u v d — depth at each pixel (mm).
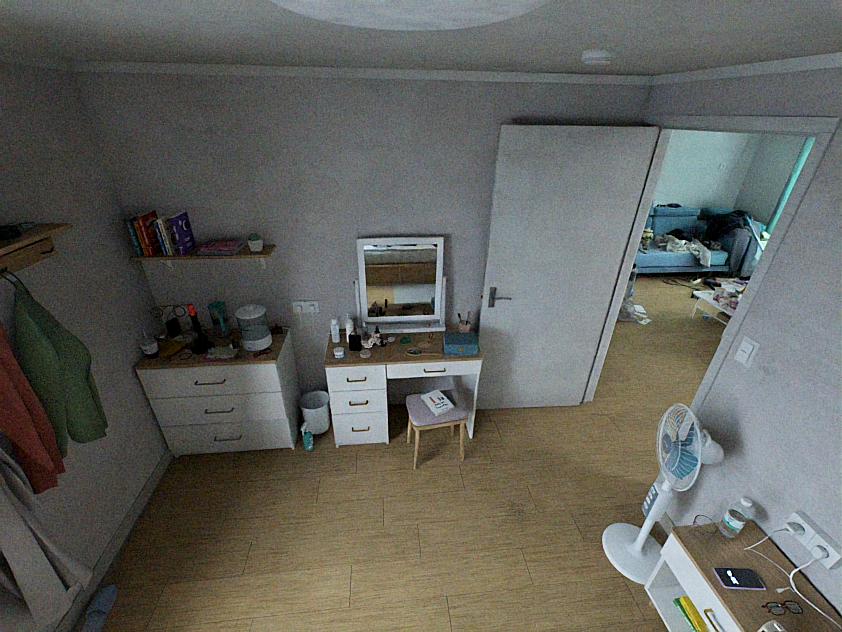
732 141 5570
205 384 2231
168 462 2500
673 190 5834
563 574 1941
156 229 2077
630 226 2409
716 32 1002
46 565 1408
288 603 1810
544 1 525
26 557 1346
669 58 1466
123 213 2167
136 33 1137
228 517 2187
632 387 3283
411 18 589
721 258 5280
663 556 1647
